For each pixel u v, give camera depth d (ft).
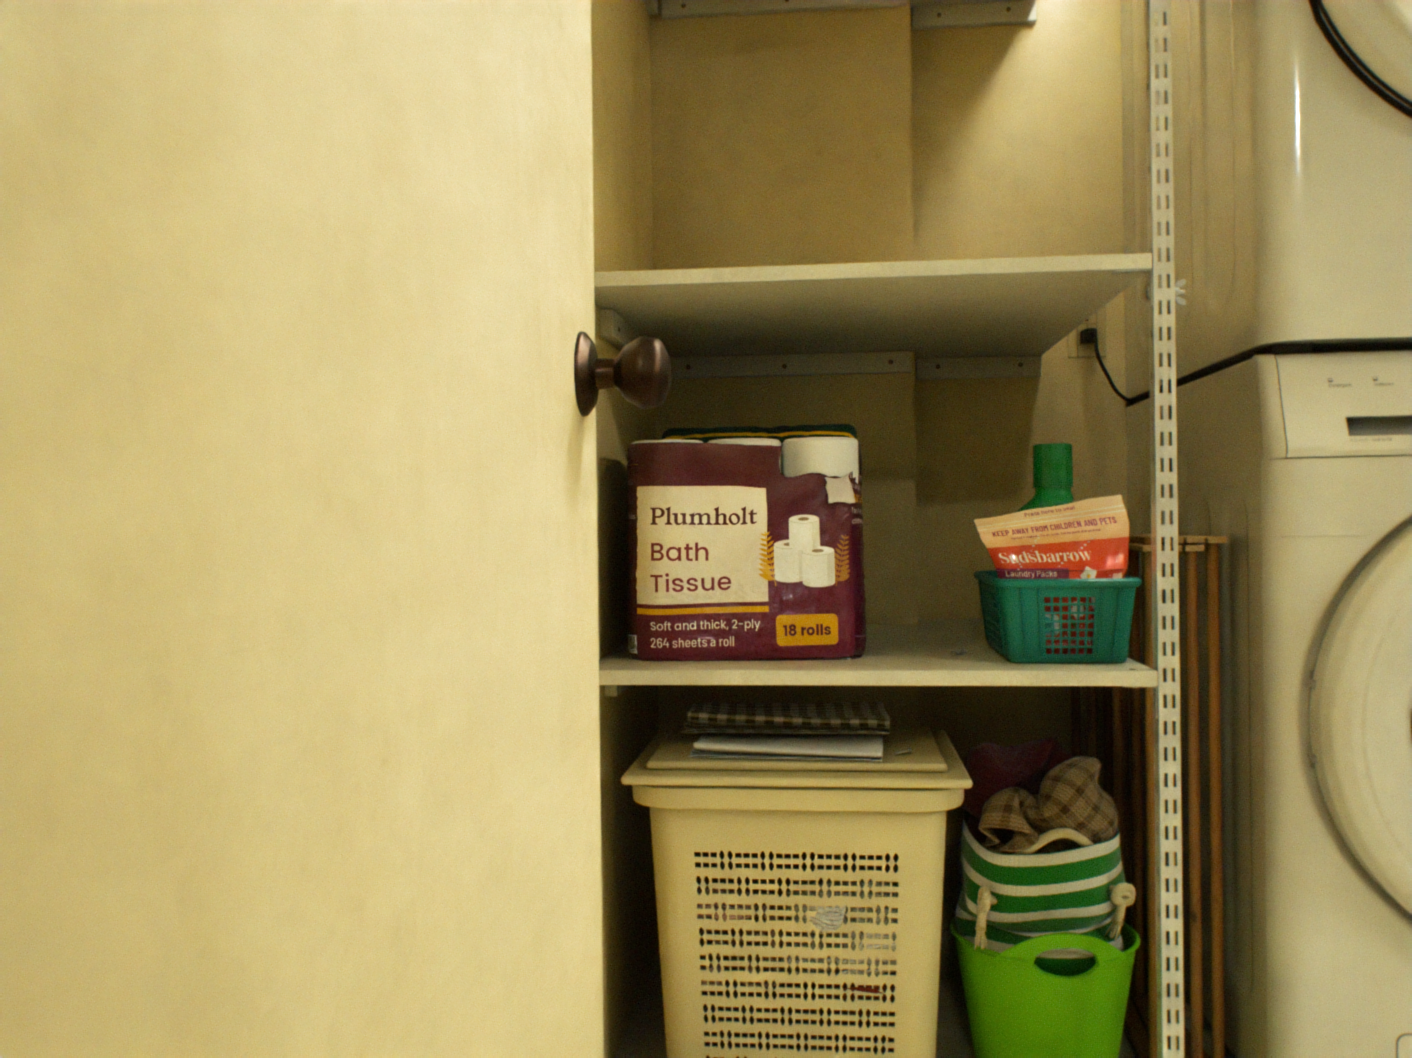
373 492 1.527
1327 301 4.927
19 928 0.832
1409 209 4.893
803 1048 5.276
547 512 2.559
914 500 7.148
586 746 2.976
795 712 5.900
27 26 0.852
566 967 2.699
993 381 7.456
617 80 6.145
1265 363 5.049
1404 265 4.895
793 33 7.224
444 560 1.824
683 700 7.295
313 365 1.345
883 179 7.167
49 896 0.865
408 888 1.642
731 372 7.201
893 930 5.212
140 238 0.995
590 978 2.991
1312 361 4.989
